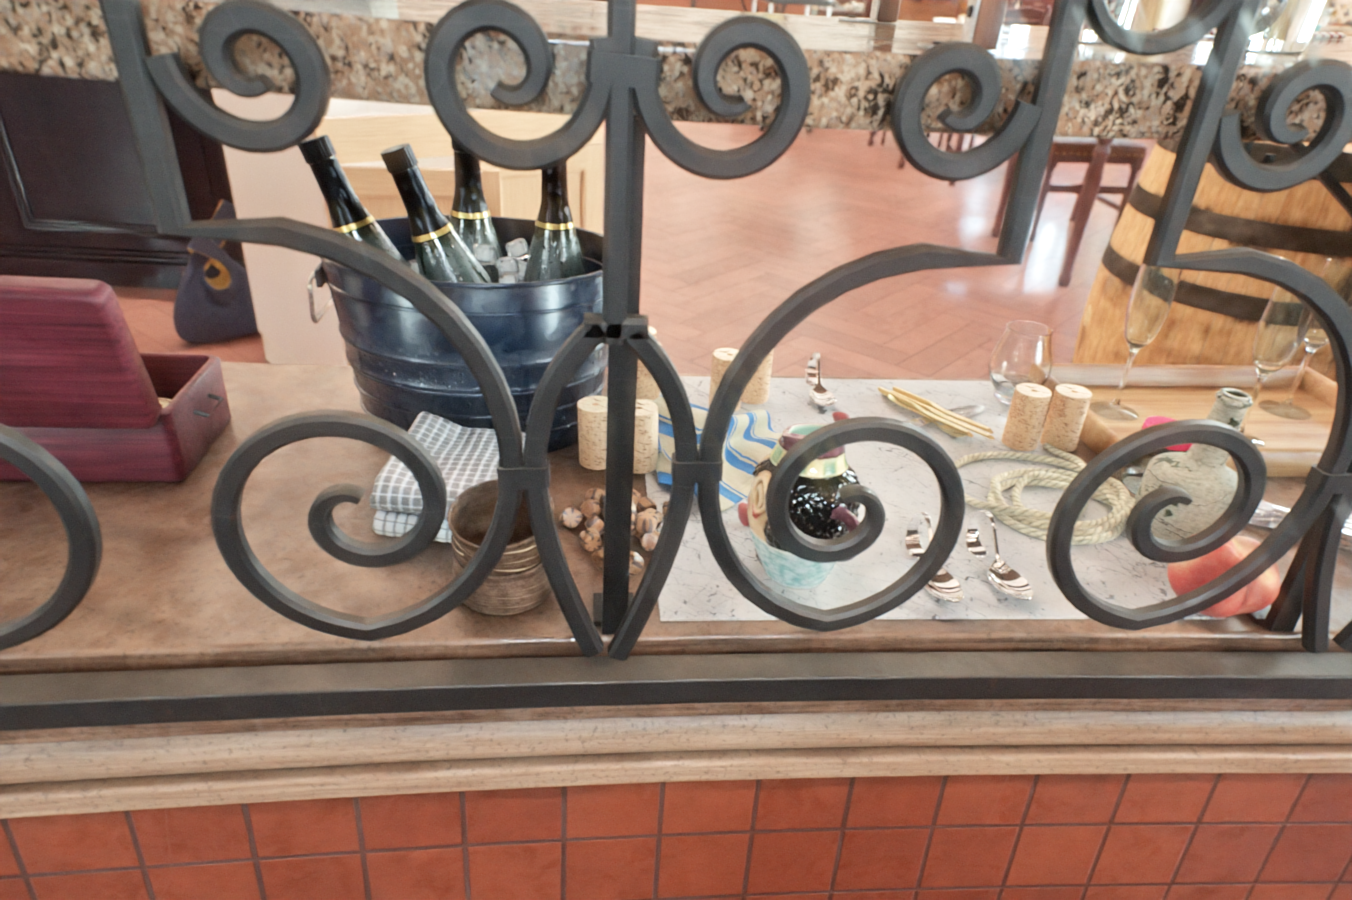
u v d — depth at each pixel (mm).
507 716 895
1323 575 856
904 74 618
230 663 830
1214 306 1960
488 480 894
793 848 1060
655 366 690
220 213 2769
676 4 11584
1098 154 3721
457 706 819
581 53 613
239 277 2859
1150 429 772
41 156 3036
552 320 1058
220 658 826
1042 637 914
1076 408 1221
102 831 936
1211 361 1995
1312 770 1043
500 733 909
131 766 875
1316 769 1043
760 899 1097
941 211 5063
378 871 1007
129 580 895
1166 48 619
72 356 909
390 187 2164
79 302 870
